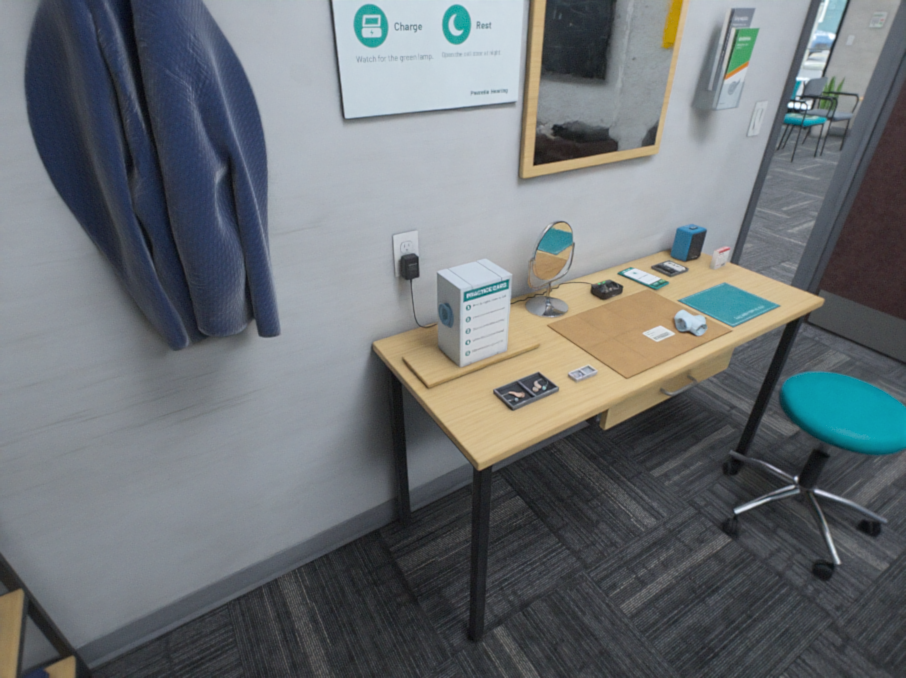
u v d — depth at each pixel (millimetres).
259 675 1372
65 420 1071
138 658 1410
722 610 1517
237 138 970
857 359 2609
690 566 1637
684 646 1431
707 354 1335
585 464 2009
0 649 1023
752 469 1984
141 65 801
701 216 1954
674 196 1810
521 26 1196
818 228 2764
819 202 4761
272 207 1096
